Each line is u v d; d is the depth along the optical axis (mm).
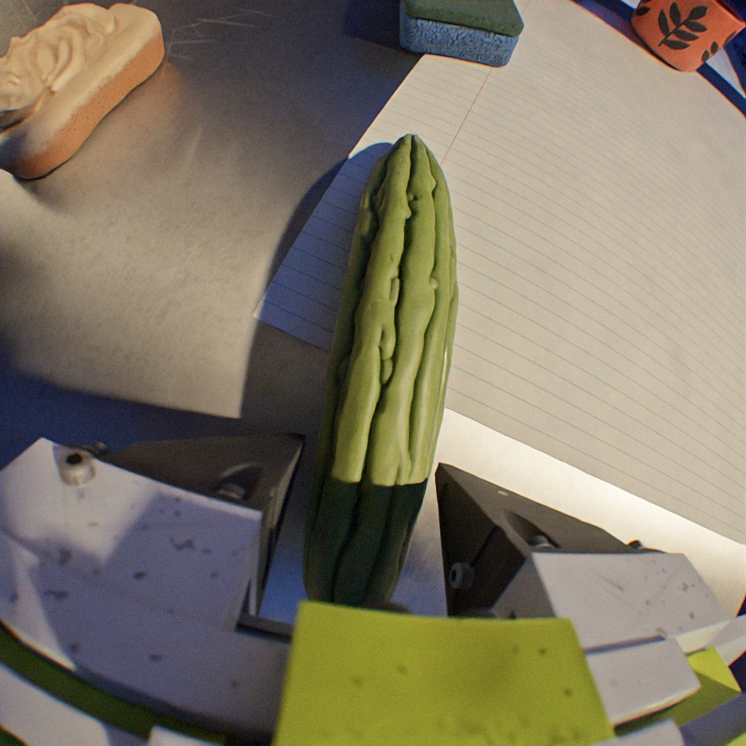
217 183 142
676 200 166
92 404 123
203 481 59
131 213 136
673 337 150
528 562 54
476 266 144
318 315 136
